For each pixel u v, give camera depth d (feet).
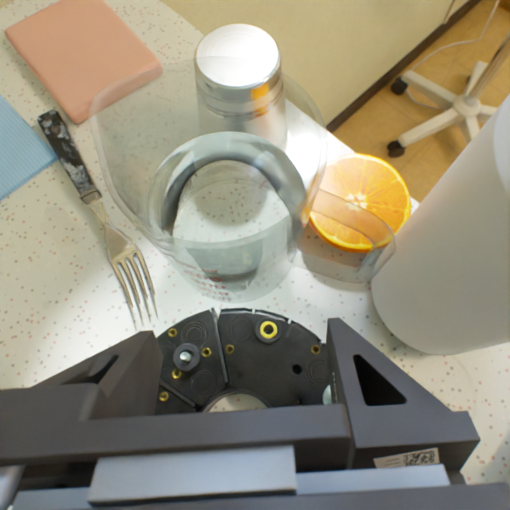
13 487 0.267
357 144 4.150
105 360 0.390
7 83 1.133
